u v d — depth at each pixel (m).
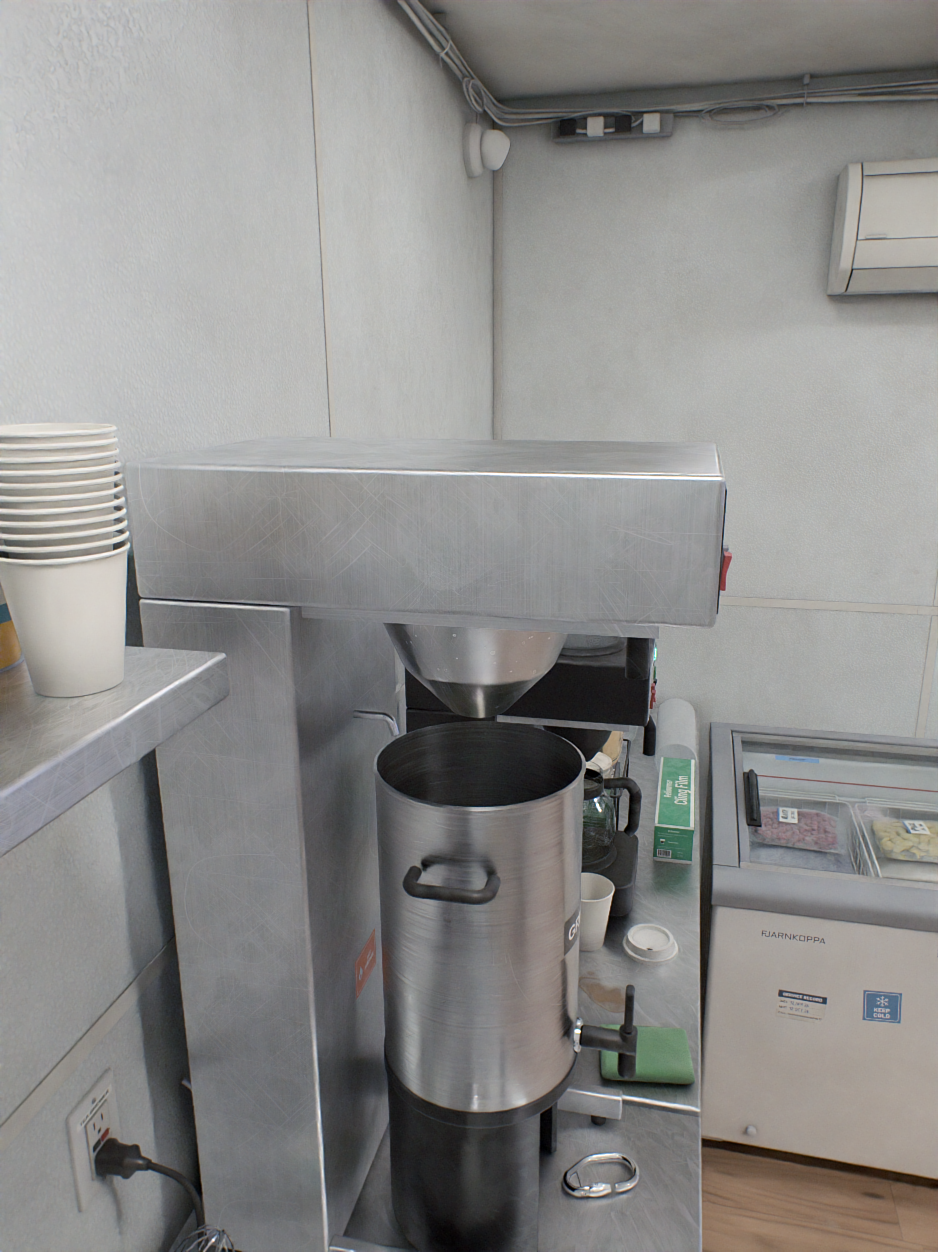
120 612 0.599
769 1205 2.091
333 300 1.438
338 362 1.472
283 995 0.946
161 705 0.599
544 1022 0.978
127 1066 1.006
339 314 1.465
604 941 1.632
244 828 0.900
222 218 1.096
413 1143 1.032
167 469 0.812
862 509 2.466
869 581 2.513
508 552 0.764
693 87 2.286
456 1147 1.001
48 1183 0.889
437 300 2.000
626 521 0.735
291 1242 1.039
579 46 1.983
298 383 1.329
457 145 2.086
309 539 0.800
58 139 0.817
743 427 2.475
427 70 1.840
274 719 0.858
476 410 2.415
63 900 0.882
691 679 2.698
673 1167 1.180
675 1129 1.238
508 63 2.091
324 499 0.787
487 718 1.630
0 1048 0.812
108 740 0.546
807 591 2.556
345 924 1.021
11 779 0.475
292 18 1.248
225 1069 0.991
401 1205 1.083
